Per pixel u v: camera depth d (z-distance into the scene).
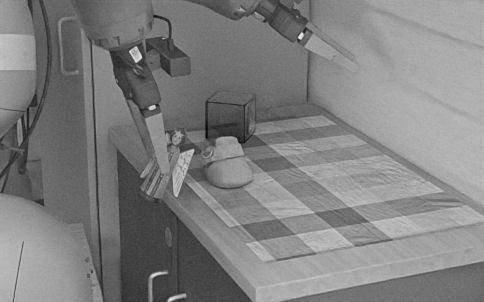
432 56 1.697
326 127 1.961
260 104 2.112
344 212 1.562
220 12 1.590
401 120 1.814
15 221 0.930
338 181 1.687
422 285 1.445
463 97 1.620
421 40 1.725
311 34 1.568
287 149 1.837
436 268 1.434
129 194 1.922
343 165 1.760
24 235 0.923
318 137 1.903
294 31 1.561
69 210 2.236
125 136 1.904
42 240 0.931
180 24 1.982
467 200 1.616
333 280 1.368
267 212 1.560
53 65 2.196
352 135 1.916
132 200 1.907
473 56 1.591
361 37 1.913
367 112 1.924
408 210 1.571
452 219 1.539
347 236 1.477
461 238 1.477
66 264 0.940
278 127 1.958
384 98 1.865
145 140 1.484
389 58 1.823
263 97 2.109
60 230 0.962
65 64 2.079
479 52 1.577
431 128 1.726
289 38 1.565
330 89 2.058
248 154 1.810
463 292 1.481
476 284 1.486
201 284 1.578
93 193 2.032
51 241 0.938
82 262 0.970
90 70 1.942
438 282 1.455
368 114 1.921
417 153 1.789
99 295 1.702
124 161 1.925
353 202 1.600
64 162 2.220
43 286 0.919
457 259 1.444
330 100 2.060
